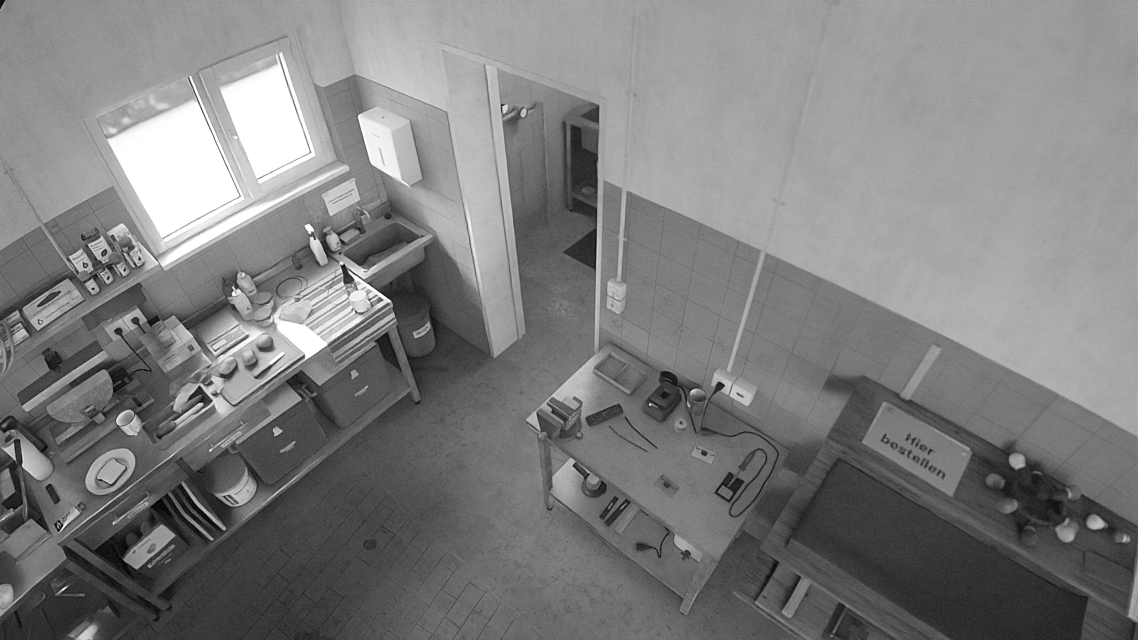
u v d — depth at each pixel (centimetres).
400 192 334.9
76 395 224.5
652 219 216.3
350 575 286.8
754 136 170.1
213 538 275.2
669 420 250.3
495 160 297.3
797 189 171.1
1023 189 129.3
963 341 163.0
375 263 338.4
